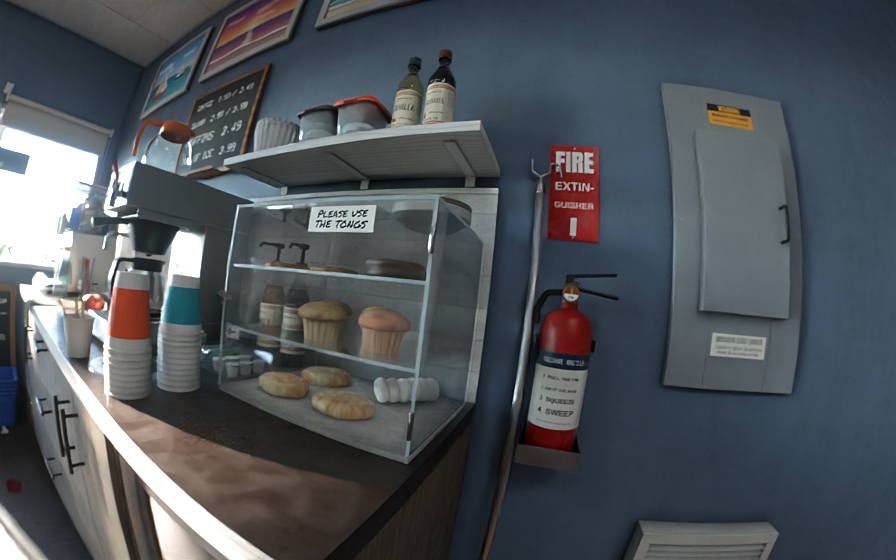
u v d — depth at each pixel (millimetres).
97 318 641
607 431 648
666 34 629
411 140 643
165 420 390
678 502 557
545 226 739
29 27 922
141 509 416
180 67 1560
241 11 1355
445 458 560
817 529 363
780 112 492
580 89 721
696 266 587
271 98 1142
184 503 251
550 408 588
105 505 427
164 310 512
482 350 763
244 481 308
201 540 335
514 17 797
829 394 423
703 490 537
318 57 1069
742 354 528
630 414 633
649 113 653
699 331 575
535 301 683
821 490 386
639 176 661
